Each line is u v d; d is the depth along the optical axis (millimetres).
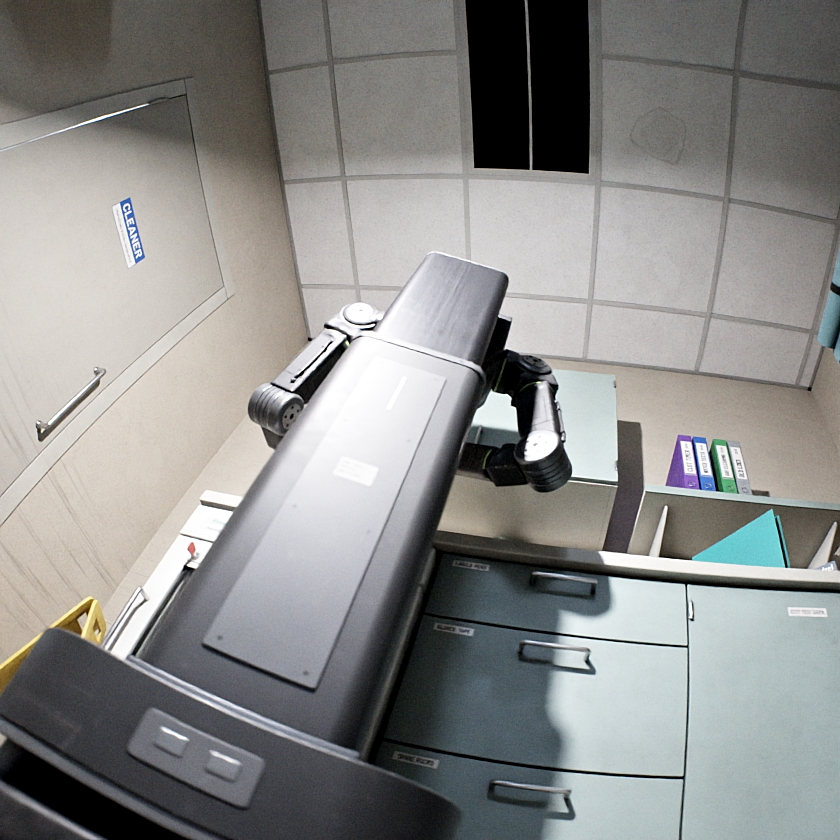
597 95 1998
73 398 1507
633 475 2146
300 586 531
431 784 767
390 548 589
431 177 2437
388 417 743
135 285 1771
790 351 2442
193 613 484
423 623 1022
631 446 2286
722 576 1008
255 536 566
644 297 2529
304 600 520
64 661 365
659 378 2680
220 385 2407
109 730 332
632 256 2422
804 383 2516
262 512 591
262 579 527
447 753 820
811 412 2377
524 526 1873
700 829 638
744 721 772
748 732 754
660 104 1942
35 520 1437
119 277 1685
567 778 752
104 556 1762
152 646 454
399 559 582
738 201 2090
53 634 394
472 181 2406
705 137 1967
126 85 1473
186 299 2071
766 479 2051
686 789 698
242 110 2170
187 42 1686
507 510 1845
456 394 812
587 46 1871
